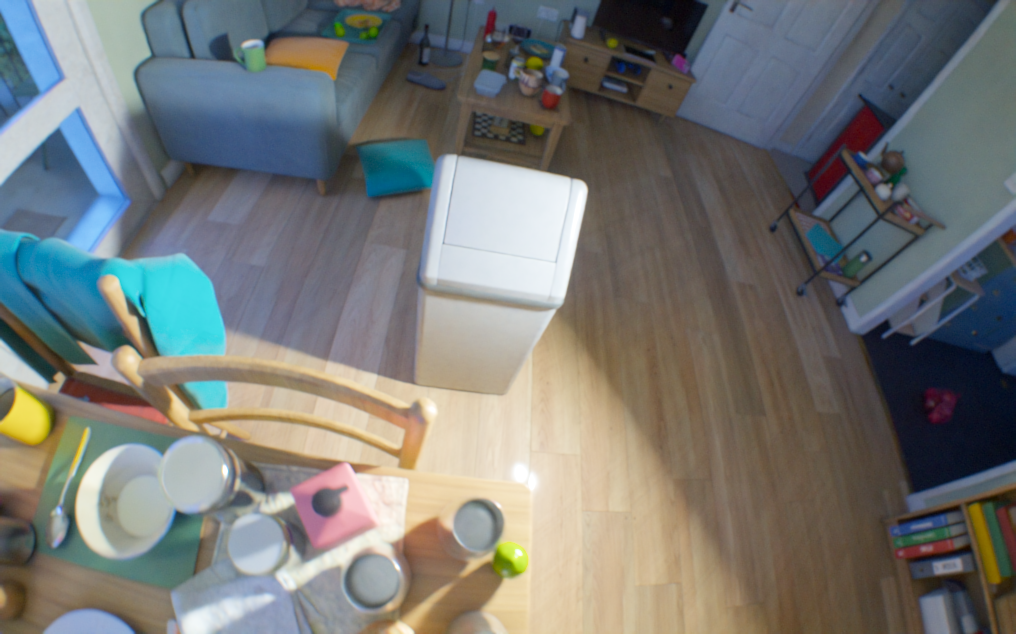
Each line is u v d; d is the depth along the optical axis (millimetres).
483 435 1411
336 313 1527
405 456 631
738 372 1837
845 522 1512
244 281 1497
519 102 1864
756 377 1848
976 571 1185
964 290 2074
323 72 1394
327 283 1587
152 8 1159
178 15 1207
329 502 392
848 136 2809
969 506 1182
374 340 1507
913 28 2311
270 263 1571
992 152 1413
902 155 1840
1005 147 1343
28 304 563
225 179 1750
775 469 1591
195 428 621
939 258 1711
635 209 2313
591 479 1408
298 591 464
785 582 1316
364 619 469
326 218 1763
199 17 1218
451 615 501
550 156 2062
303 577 478
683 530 1367
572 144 2533
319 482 446
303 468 558
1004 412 2331
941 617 1136
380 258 1714
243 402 1256
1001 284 1912
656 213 2344
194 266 688
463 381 1401
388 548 473
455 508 485
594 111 2863
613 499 1384
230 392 1260
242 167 1621
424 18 2737
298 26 1853
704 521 1402
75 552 390
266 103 1364
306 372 538
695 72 2862
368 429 1324
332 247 1686
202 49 1310
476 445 1385
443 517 517
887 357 2222
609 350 1732
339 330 1492
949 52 2368
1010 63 1267
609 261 2024
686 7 2392
